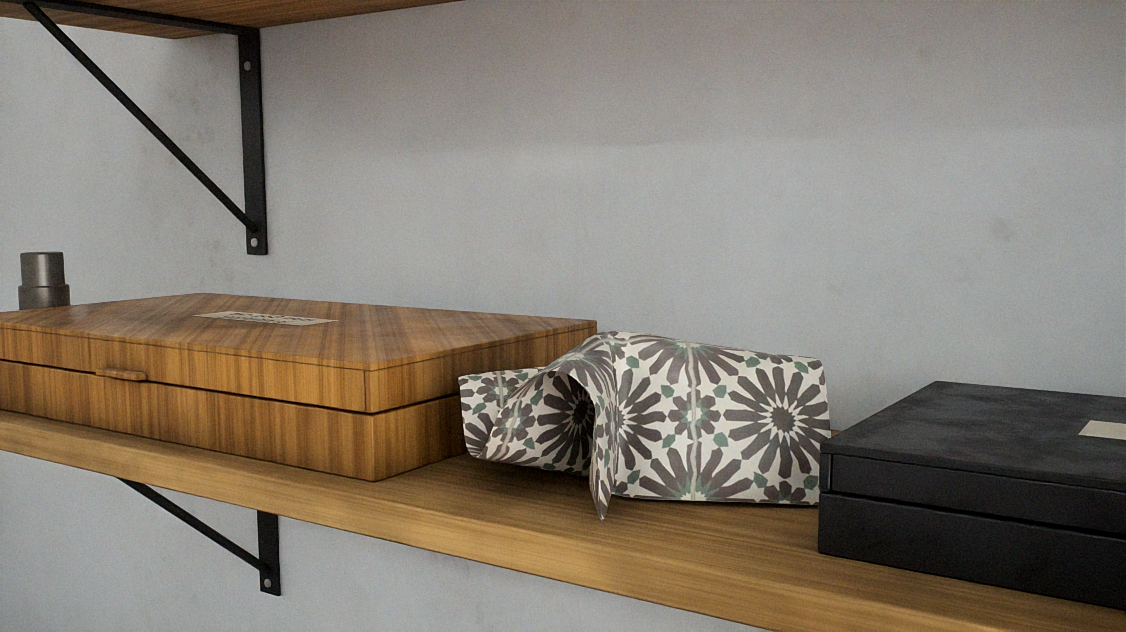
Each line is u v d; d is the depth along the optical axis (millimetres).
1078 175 563
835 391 649
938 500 398
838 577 401
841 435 434
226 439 598
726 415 496
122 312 772
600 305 736
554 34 736
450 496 512
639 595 431
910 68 606
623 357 518
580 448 524
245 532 971
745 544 439
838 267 640
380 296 850
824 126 637
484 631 823
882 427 448
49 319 731
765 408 499
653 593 427
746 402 499
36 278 813
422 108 808
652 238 709
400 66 816
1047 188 572
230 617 995
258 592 969
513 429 492
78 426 674
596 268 735
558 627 783
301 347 589
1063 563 376
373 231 848
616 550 436
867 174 625
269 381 573
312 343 604
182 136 967
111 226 1040
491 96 771
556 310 757
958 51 591
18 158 1119
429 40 798
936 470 398
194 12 815
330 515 527
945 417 467
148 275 1015
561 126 740
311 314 749
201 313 761
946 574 399
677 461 494
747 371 508
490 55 768
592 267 737
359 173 850
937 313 610
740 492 489
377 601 885
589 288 740
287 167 895
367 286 857
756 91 658
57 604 1159
